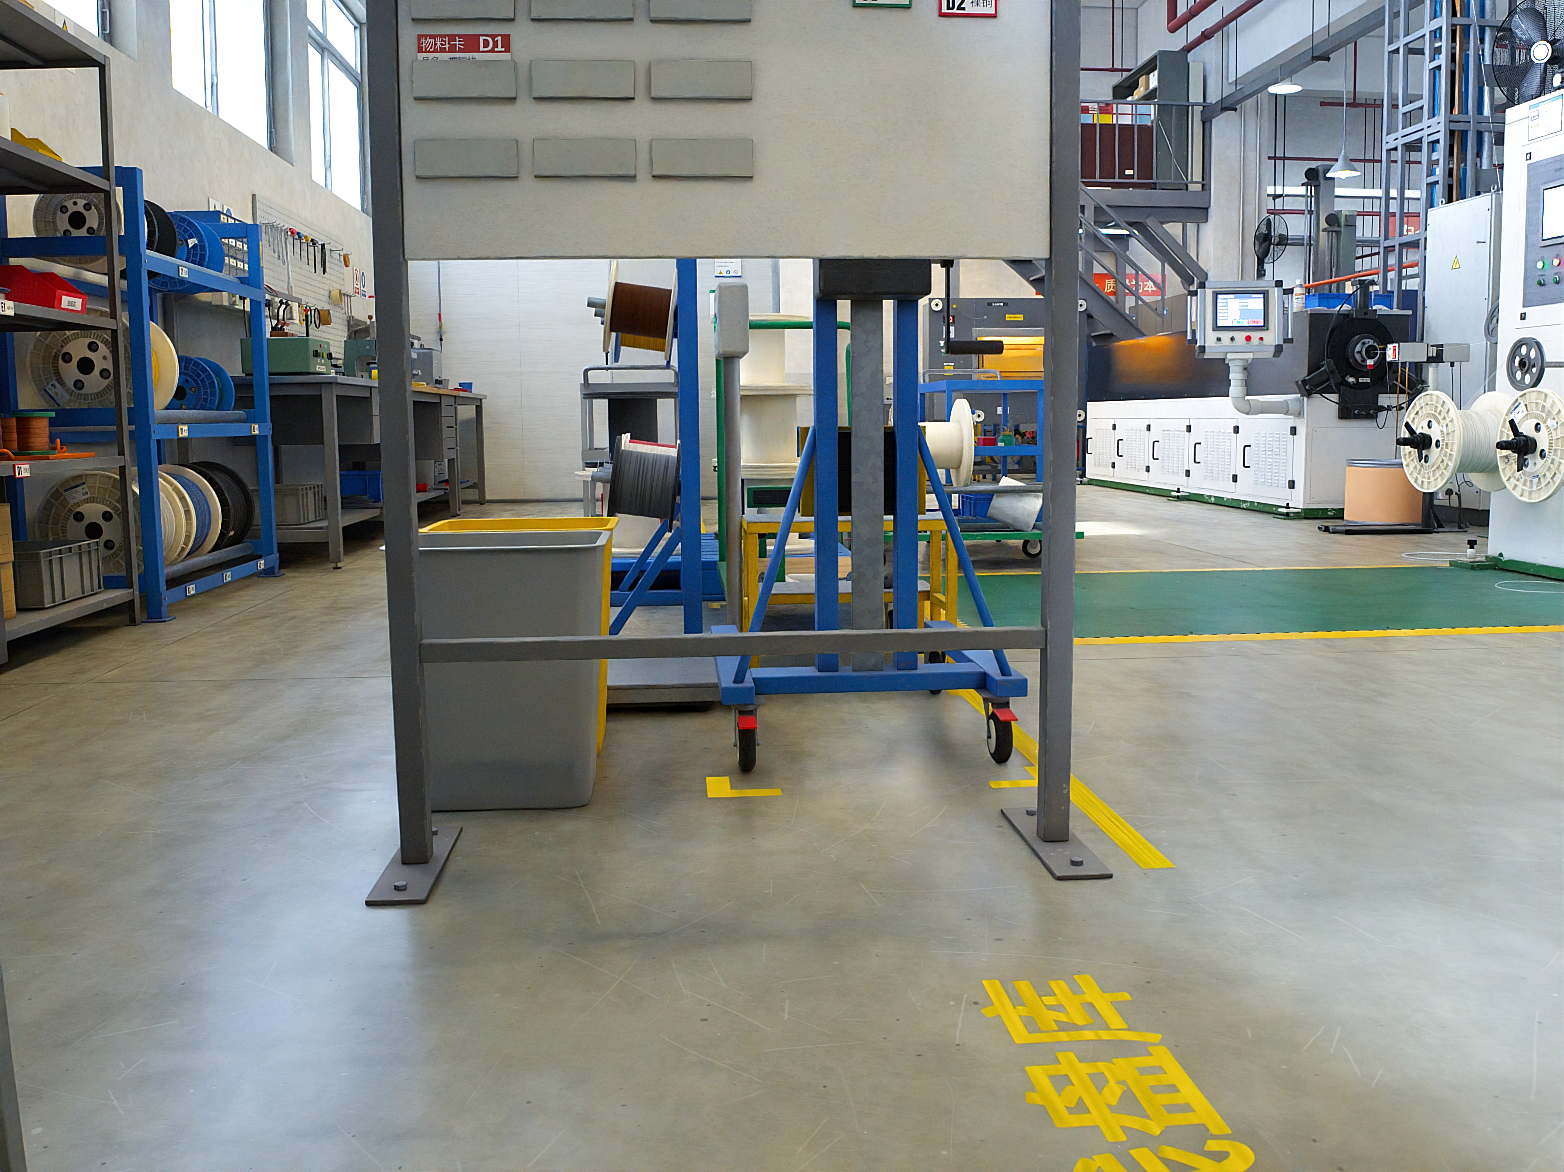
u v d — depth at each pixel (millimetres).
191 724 2768
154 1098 1212
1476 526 7390
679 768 2397
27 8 3425
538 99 1749
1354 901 1691
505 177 1759
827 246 1805
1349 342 7785
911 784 2277
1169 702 2902
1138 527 7483
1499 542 5282
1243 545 6397
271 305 6045
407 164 1746
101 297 4914
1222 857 1874
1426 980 1444
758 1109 1200
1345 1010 1377
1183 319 14378
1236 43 12697
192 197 5883
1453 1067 1245
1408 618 4020
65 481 4263
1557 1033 1306
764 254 1800
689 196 1782
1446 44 7847
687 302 3348
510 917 1677
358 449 8276
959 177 1808
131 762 2453
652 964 1529
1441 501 7719
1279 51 12163
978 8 1776
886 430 2455
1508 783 2217
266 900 1735
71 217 4178
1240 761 2396
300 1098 1217
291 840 1989
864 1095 1223
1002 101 1800
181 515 4563
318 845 1966
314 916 1679
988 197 1815
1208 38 12906
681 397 3377
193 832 2027
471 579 2067
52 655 3617
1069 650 1897
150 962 1528
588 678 2123
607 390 5793
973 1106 1200
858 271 2259
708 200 1785
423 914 1688
